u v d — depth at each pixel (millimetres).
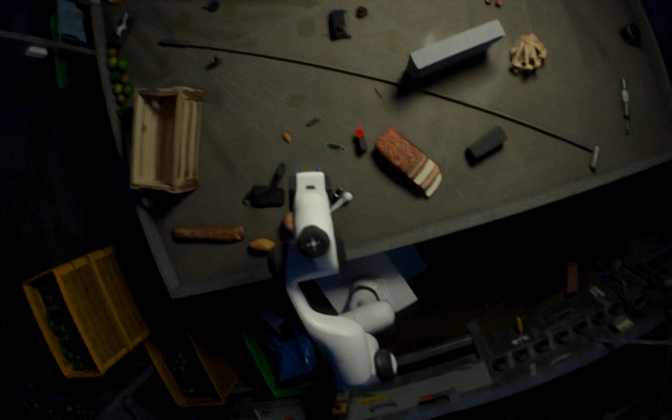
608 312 1596
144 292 2141
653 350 1386
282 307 2143
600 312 1581
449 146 1368
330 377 983
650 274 1633
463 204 1393
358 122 1399
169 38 1442
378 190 1428
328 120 1413
